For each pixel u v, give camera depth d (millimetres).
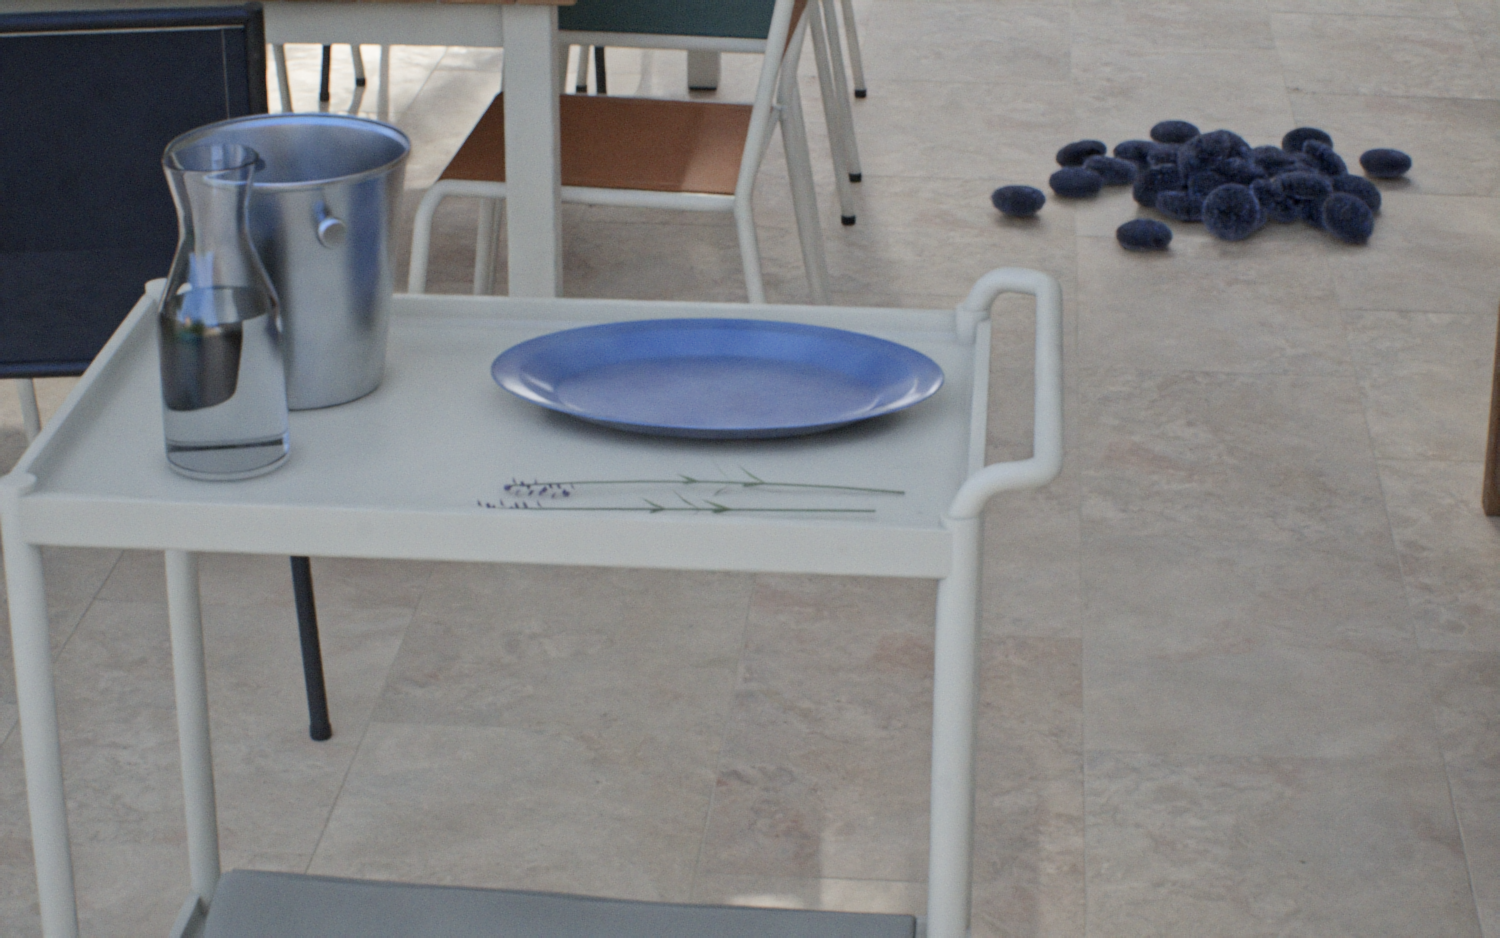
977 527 2410
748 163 4097
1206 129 5963
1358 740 3725
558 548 2435
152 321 2863
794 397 2688
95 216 3501
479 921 2940
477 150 4306
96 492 2520
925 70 6316
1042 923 3350
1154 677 3877
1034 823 3546
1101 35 6566
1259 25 6653
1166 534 4266
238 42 3403
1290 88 6221
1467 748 3705
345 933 2938
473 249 5319
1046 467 2405
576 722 3766
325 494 2518
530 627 4001
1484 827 3533
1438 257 5304
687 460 2583
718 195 4155
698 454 2595
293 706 3800
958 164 5753
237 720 3766
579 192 4163
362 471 2561
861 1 6805
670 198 4152
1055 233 5403
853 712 3792
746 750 3704
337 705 3803
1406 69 6357
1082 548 4226
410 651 3937
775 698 3825
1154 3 6809
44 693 2523
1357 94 6188
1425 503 4363
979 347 2757
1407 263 5275
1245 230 5368
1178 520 4308
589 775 3647
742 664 3908
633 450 2602
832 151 5382
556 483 2517
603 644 3958
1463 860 3465
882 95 6153
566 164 4258
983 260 5275
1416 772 3652
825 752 3700
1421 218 5492
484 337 2840
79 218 3500
